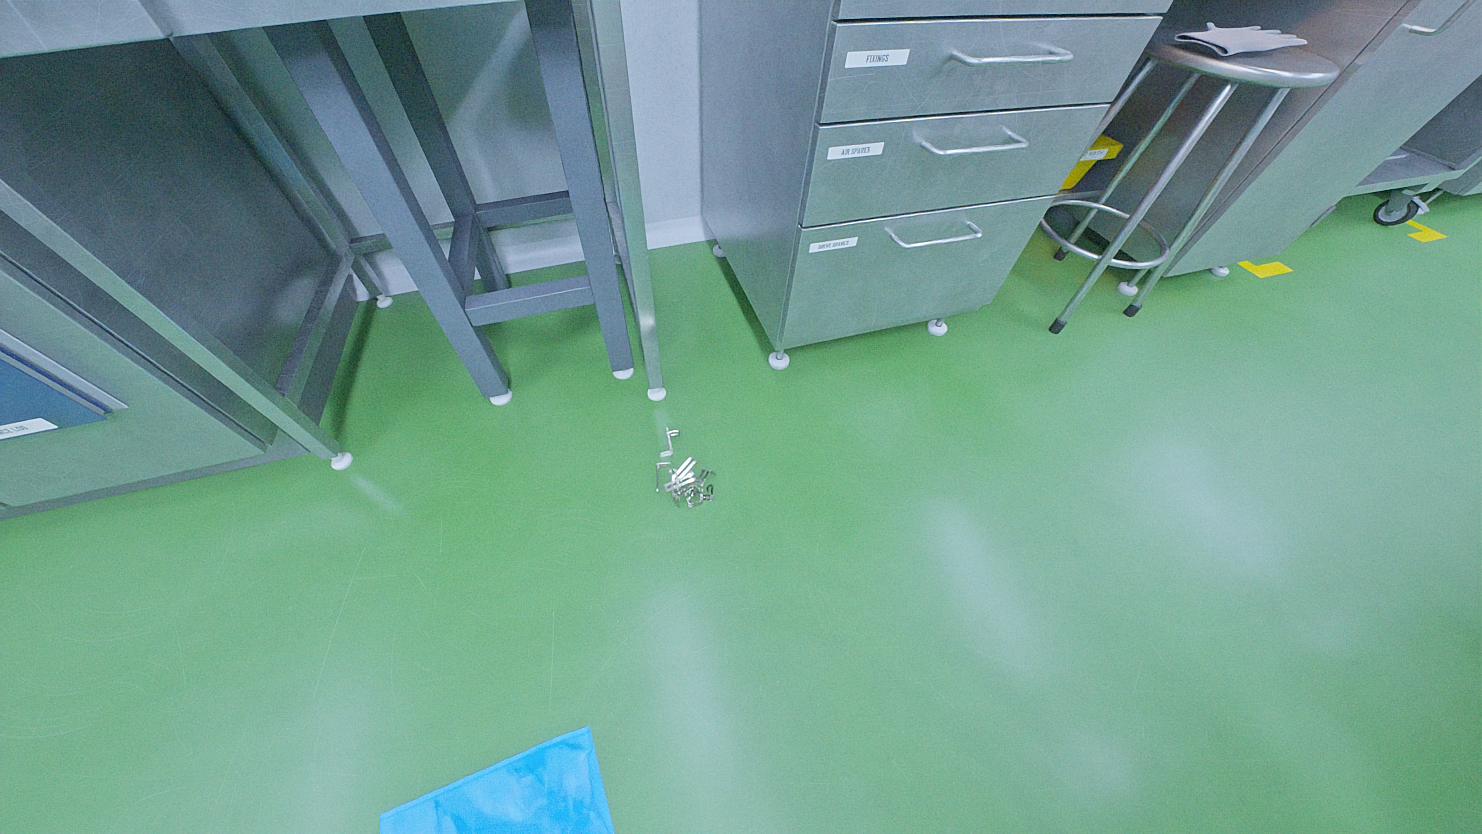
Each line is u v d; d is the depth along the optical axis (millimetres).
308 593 713
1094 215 1168
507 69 935
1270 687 620
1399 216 1435
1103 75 607
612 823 541
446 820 537
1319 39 753
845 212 680
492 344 1078
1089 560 746
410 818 539
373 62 861
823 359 1044
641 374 1016
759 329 1107
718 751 589
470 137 1015
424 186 1066
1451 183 1434
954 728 601
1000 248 836
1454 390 985
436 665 651
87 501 812
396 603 706
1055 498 820
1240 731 588
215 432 695
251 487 835
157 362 600
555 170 1127
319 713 609
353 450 889
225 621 683
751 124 775
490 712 615
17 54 340
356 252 1045
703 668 653
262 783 558
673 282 1223
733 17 741
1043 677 638
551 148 1084
